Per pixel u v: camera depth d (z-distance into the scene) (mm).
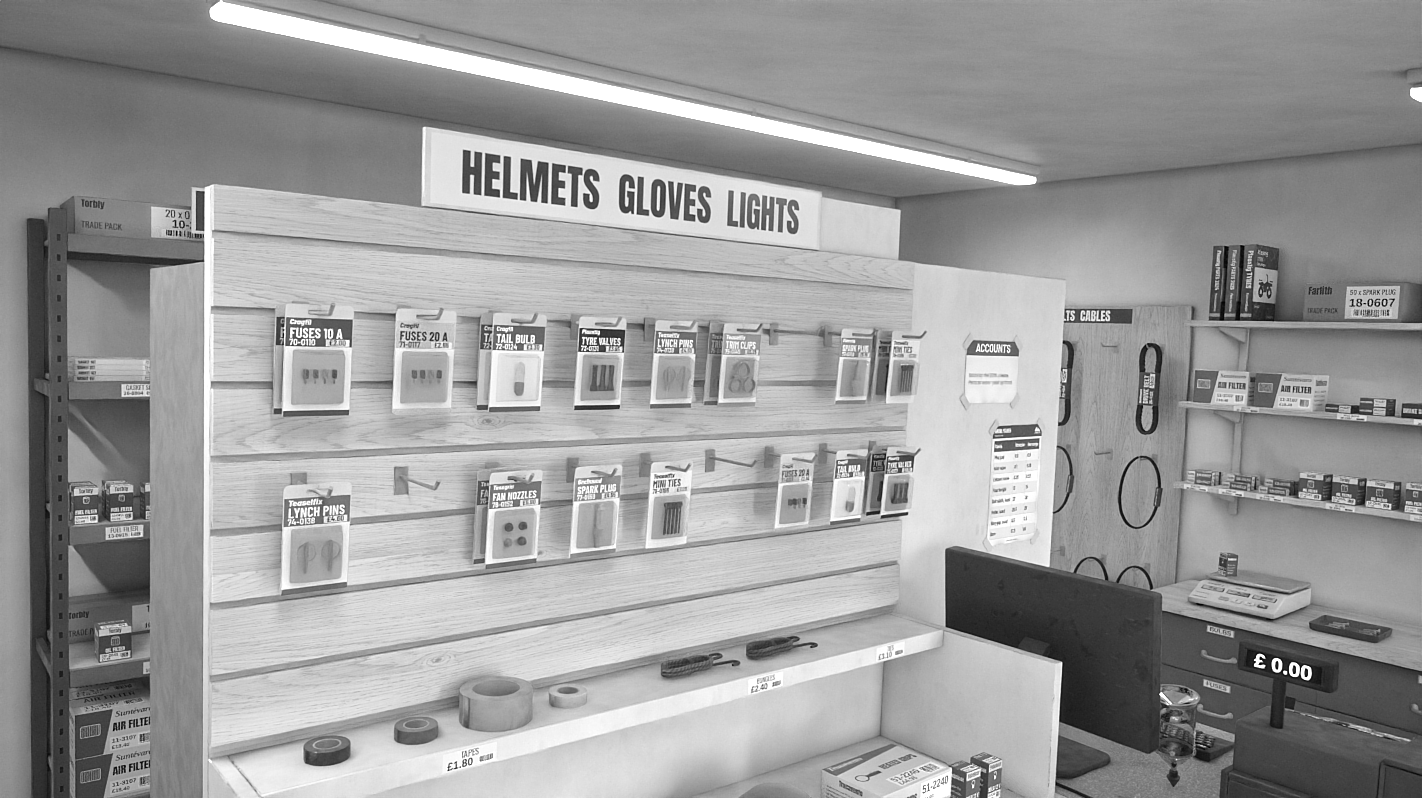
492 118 3547
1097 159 3912
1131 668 1993
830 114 3293
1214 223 3949
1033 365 2602
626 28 2437
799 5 2223
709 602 1955
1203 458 3994
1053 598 2119
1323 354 3661
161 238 2740
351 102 3369
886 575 2276
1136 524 4184
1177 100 2946
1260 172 3817
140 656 2772
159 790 1661
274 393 1393
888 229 2215
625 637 1836
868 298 2173
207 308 1389
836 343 2122
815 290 2072
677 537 1802
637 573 1843
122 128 3015
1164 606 3650
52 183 2916
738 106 3098
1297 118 3117
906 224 5110
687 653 1952
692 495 1910
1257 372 3702
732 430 1960
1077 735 2313
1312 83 2711
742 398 1874
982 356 2462
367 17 2379
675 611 1904
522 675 1708
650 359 1826
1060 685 1996
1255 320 3657
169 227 2749
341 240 1468
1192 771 2137
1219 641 3520
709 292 1900
